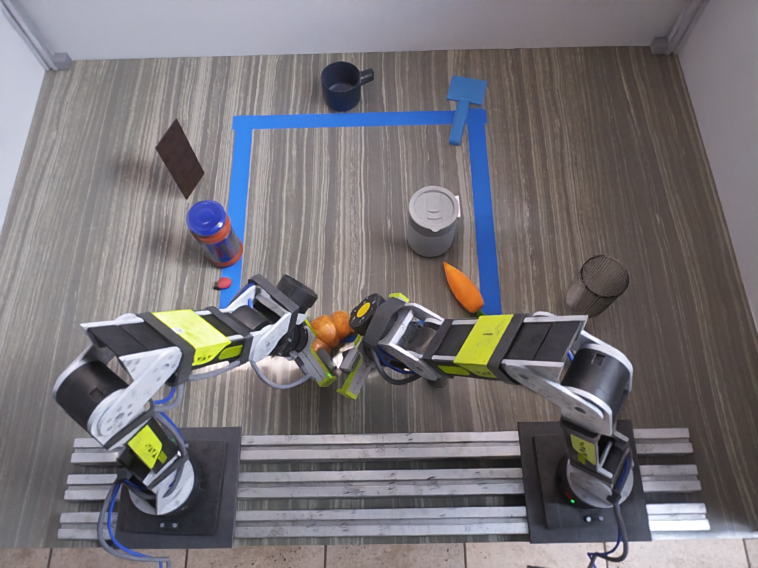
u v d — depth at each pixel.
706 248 1.126
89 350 0.584
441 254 1.132
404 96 1.286
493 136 1.239
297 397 1.028
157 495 0.787
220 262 1.100
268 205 1.184
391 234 1.152
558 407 1.012
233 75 1.320
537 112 1.262
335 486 0.936
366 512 0.913
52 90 1.314
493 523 0.904
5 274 1.135
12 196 1.205
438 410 1.014
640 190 1.180
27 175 1.225
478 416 1.009
